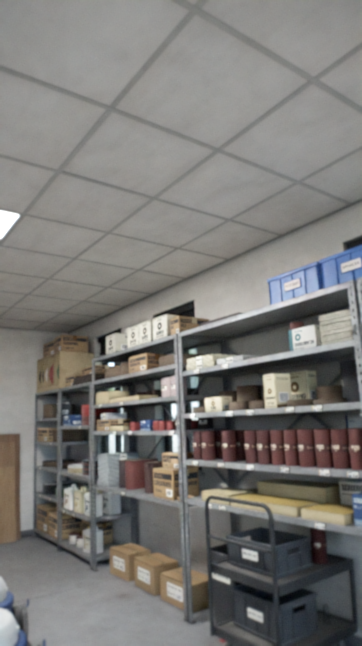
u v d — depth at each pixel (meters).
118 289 4.619
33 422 6.122
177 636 2.908
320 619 2.672
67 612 3.346
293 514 2.504
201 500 3.174
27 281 4.250
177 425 3.435
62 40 1.574
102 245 3.470
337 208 2.991
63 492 5.366
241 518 3.495
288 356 2.627
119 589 3.811
